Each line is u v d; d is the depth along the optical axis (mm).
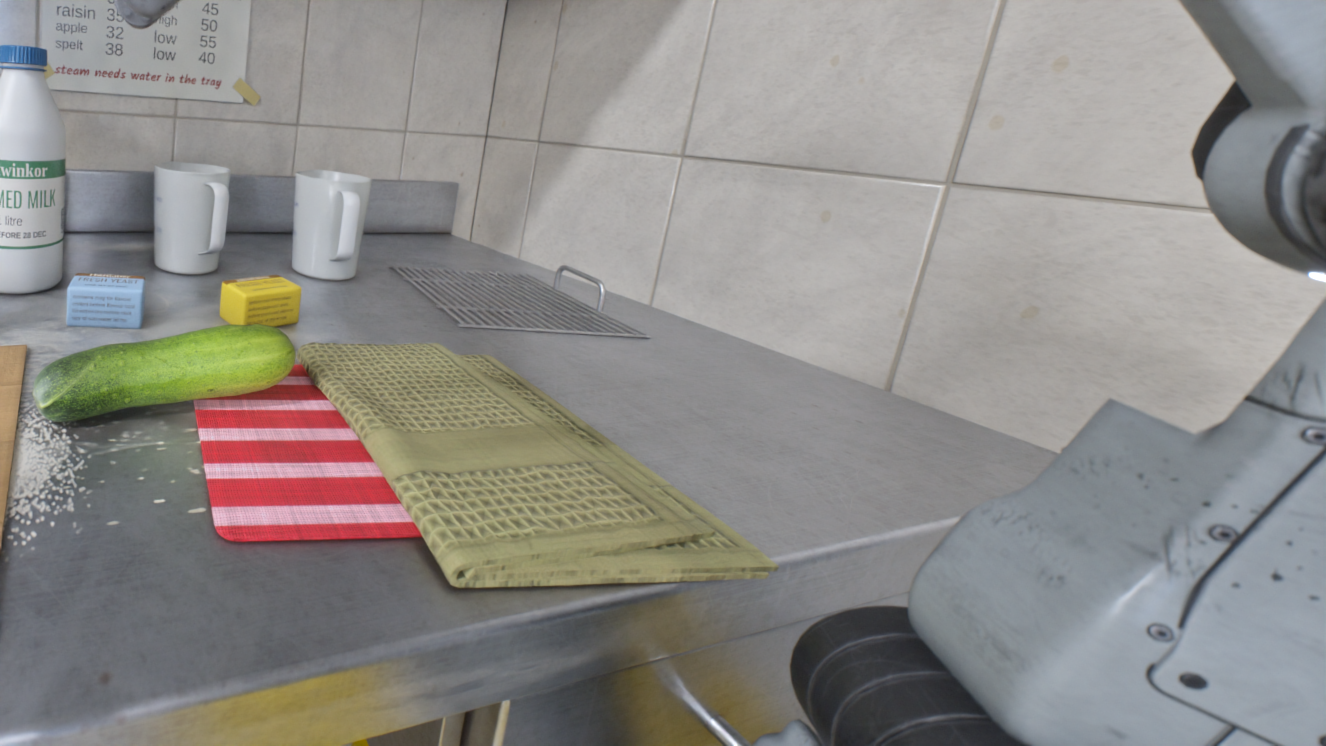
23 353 398
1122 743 139
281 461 300
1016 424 421
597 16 758
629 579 237
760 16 581
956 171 452
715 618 249
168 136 805
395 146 906
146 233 796
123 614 207
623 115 719
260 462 298
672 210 660
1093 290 391
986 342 436
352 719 201
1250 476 129
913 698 167
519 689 222
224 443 312
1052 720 144
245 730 188
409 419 329
